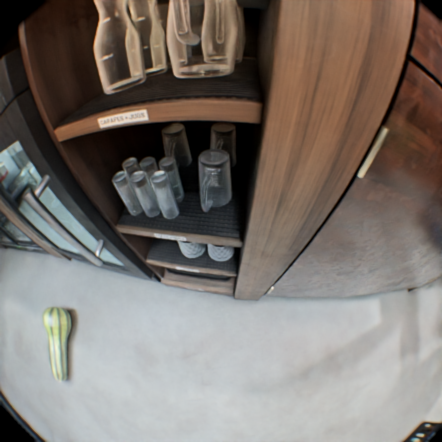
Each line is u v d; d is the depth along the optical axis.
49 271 0.679
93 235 0.356
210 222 0.376
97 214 0.317
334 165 0.149
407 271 0.376
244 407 0.441
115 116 0.148
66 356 0.424
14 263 0.644
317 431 0.330
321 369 0.519
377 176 0.147
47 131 0.146
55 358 0.360
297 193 0.188
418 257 0.293
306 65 0.082
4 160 0.145
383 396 0.360
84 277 0.698
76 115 0.154
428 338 0.471
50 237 0.485
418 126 0.085
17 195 0.255
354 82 0.081
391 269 0.359
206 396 0.467
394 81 0.065
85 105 0.181
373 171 0.143
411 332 0.531
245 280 0.465
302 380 0.500
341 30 0.051
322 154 0.142
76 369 0.424
